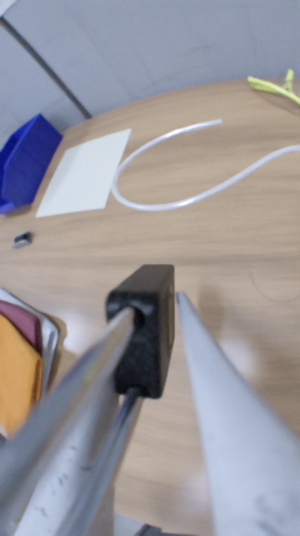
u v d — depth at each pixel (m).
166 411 0.180
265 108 0.256
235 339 0.182
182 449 0.156
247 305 0.188
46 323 0.260
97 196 0.321
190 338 0.056
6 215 0.459
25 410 0.198
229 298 0.197
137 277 0.080
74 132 0.458
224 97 0.299
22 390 0.207
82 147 0.404
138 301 0.060
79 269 0.286
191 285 0.217
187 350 0.053
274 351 0.162
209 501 0.115
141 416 0.186
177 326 0.208
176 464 0.150
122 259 0.262
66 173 0.389
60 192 0.372
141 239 0.261
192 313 0.065
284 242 0.191
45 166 0.433
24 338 0.245
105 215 0.300
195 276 0.219
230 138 0.261
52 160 0.447
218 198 0.238
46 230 0.351
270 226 0.203
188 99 0.332
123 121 0.382
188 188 0.259
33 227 0.374
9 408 0.235
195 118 0.303
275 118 0.243
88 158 0.375
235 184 0.235
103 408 0.058
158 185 0.280
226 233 0.220
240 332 0.182
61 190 0.373
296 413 0.130
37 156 0.407
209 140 0.274
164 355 0.069
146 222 0.266
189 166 0.271
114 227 0.285
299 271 0.176
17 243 0.355
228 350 0.180
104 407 0.059
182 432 0.165
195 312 0.068
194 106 0.317
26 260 0.349
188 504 0.120
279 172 0.216
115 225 0.285
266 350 0.166
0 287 0.365
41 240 0.347
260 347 0.169
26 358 0.217
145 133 0.336
